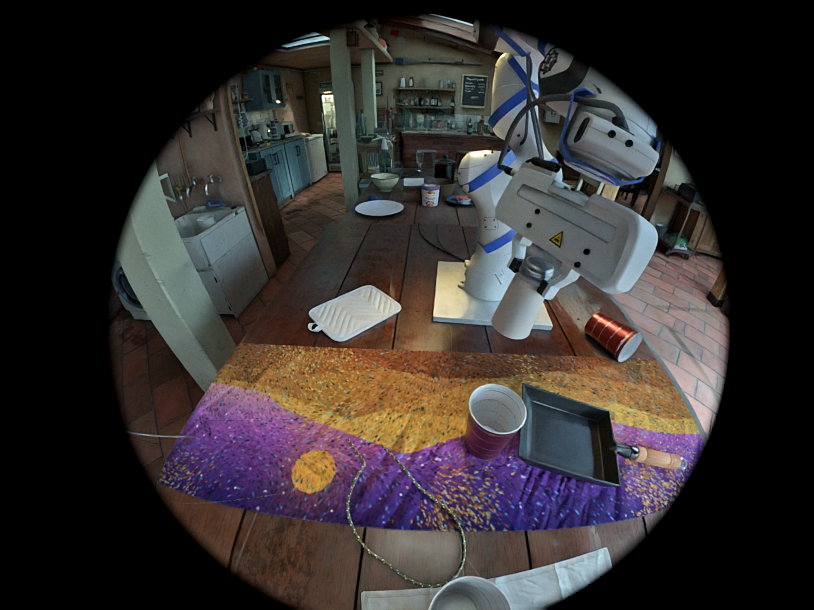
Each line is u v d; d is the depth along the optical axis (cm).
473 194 64.1
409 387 58.3
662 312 212.4
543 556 35.0
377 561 34.9
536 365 63.7
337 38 238.7
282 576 32.2
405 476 44.4
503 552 35.7
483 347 68.0
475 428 41.0
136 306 176.4
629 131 18.9
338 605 30.0
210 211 189.0
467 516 39.7
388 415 53.2
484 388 44.8
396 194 177.6
